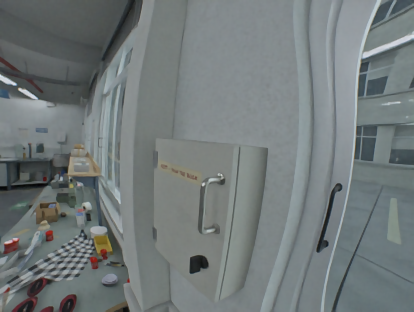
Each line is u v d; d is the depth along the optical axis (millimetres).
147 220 555
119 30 1511
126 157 561
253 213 319
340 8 288
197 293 486
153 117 535
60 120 5026
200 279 332
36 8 2082
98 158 2384
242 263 325
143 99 510
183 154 374
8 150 4330
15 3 2108
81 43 2702
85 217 1484
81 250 1069
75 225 1390
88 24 2204
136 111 504
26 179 4347
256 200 319
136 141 513
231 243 296
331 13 273
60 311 657
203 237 325
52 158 4537
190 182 355
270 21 296
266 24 304
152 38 492
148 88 513
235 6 365
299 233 329
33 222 1315
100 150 2380
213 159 305
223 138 411
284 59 285
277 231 301
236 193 287
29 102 4452
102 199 1646
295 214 307
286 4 266
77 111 5349
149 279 571
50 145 4913
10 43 2292
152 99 525
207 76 453
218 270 292
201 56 472
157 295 595
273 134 315
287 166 293
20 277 841
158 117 544
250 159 296
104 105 2335
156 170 471
